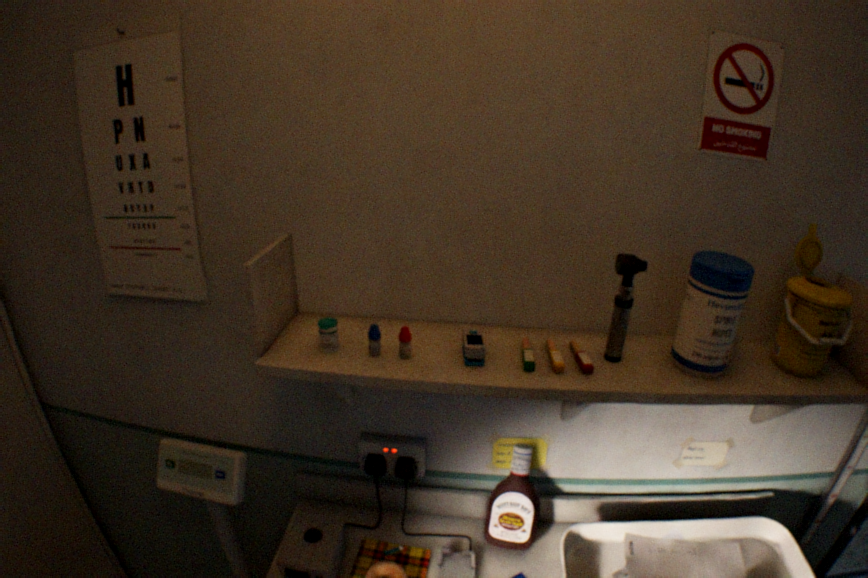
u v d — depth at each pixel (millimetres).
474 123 736
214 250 870
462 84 713
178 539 1289
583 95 700
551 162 748
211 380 999
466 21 672
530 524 925
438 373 716
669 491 1005
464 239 815
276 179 803
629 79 680
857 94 626
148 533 1305
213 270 887
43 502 1066
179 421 1066
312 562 818
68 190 848
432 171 774
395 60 707
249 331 934
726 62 644
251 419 1031
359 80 724
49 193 855
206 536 1256
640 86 682
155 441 1110
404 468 962
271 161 791
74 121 786
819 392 650
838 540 1046
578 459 984
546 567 909
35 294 969
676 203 750
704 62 652
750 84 652
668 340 825
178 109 755
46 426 1106
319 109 748
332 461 1054
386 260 844
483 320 872
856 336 693
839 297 631
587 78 688
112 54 720
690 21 630
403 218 811
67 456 1209
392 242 830
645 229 774
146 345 983
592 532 897
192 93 751
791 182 707
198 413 1046
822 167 687
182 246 860
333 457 1048
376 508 1061
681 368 724
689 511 987
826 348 662
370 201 804
